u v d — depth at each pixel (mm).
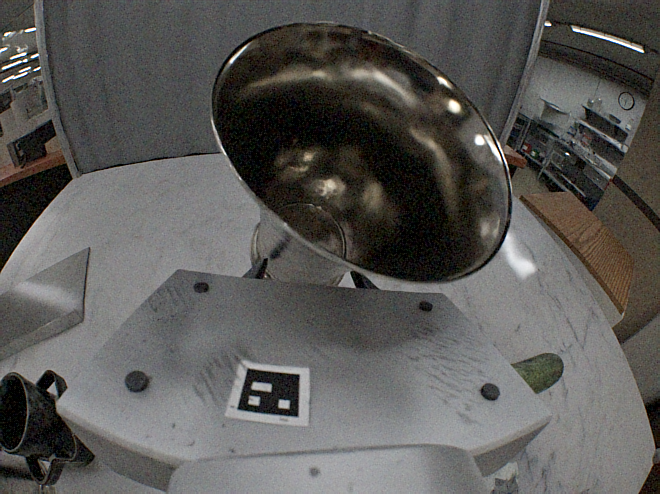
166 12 299
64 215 376
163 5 282
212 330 66
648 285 623
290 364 59
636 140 607
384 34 438
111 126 465
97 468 113
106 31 267
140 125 493
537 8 313
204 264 340
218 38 394
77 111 384
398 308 95
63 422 101
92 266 299
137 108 457
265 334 69
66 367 178
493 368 63
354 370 61
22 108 427
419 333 80
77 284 264
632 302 735
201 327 66
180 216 409
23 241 293
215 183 495
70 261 290
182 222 398
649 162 549
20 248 278
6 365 123
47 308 217
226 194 468
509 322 318
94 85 361
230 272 336
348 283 347
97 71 337
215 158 581
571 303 354
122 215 396
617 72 1357
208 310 74
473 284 368
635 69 892
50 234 327
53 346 188
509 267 408
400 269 69
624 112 1543
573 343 287
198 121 536
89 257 310
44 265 271
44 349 177
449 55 475
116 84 384
